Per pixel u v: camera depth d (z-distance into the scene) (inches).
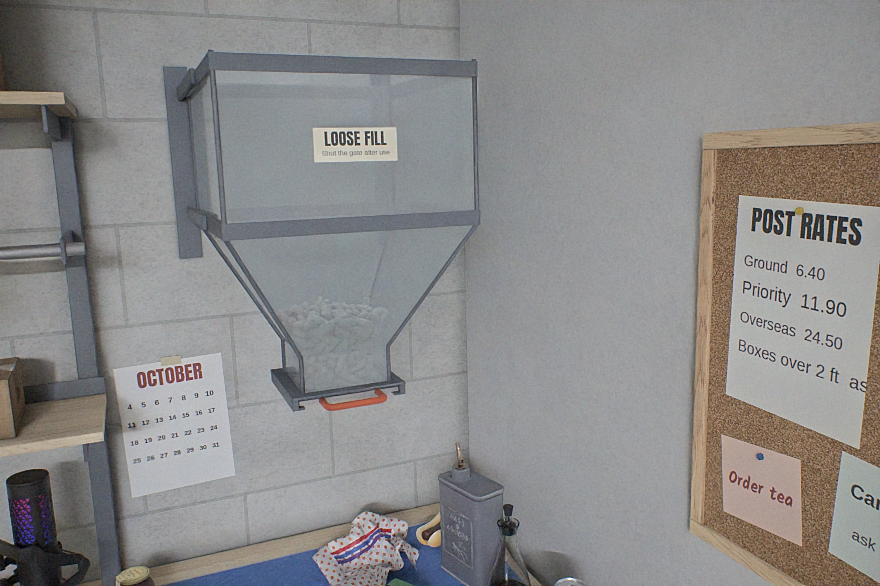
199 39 56.91
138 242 57.25
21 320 54.75
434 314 68.56
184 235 58.33
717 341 39.29
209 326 60.38
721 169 37.90
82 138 54.64
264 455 63.87
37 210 54.13
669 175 42.12
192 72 45.84
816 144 32.34
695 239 40.66
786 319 34.94
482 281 66.03
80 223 53.32
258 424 63.25
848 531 32.88
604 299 49.09
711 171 38.23
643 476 46.96
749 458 37.92
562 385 55.04
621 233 46.73
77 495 58.13
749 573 39.25
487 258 64.67
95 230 55.89
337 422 66.19
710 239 38.79
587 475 53.01
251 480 63.72
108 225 56.21
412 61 43.62
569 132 51.07
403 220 44.85
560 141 52.22
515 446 63.06
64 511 57.91
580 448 53.54
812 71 32.88
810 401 34.11
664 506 45.30
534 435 59.76
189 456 61.21
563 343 54.36
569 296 53.01
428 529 61.97
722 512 40.14
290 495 65.38
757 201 35.89
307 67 41.19
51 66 53.16
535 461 60.01
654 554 46.66
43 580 50.08
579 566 55.19
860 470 32.03
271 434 63.85
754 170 35.92
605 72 46.71
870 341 31.03
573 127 50.57
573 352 53.21
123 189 56.27
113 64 54.76
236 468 63.03
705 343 39.81
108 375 57.77
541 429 58.60
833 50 31.83
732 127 37.47
